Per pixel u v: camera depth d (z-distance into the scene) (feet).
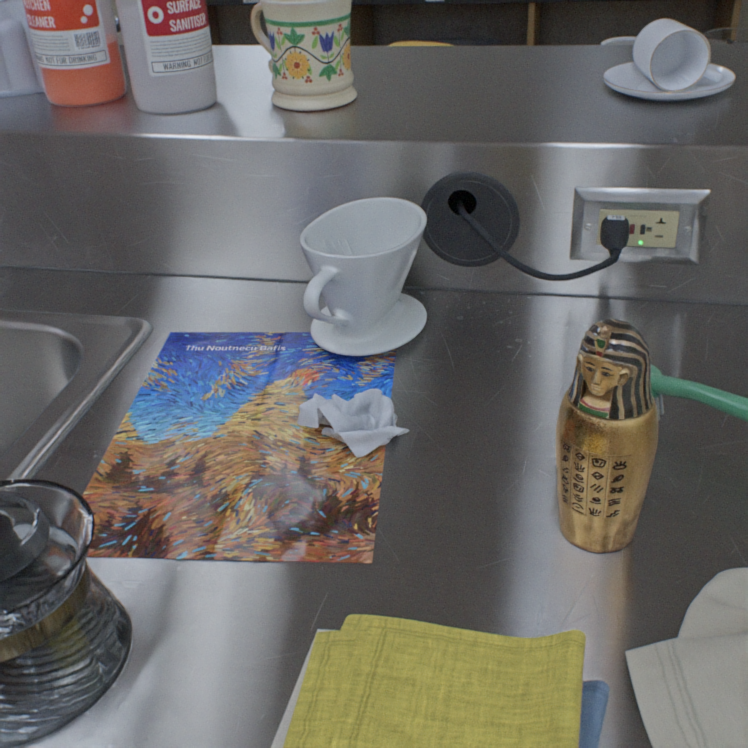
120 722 1.644
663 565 1.906
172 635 1.807
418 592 1.871
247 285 3.088
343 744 1.535
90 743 1.611
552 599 1.840
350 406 2.370
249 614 1.843
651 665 1.635
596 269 2.557
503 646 1.703
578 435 1.799
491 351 2.655
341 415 2.255
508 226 2.828
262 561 1.968
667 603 1.819
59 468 2.280
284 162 2.881
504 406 2.417
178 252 3.127
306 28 2.923
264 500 2.134
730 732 1.546
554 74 3.303
